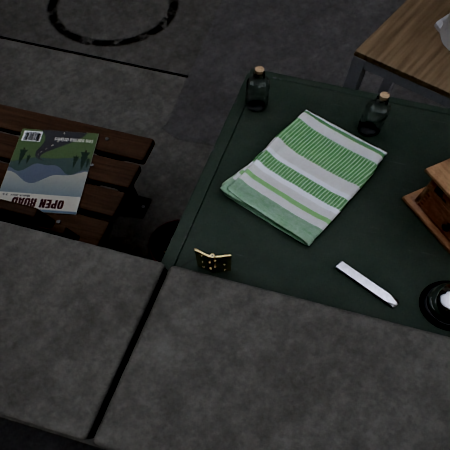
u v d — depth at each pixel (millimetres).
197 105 1964
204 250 760
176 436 586
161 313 654
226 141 854
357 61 1128
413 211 787
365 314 715
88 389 610
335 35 2142
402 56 1098
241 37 2135
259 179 807
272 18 2189
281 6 2224
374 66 1113
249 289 670
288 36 2139
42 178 1291
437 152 845
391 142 854
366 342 638
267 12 2206
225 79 2026
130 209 1741
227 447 581
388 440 585
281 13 2204
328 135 837
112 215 1248
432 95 1085
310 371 621
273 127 868
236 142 853
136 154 1331
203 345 635
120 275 678
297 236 769
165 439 585
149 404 602
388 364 625
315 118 847
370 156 815
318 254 758
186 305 659
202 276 678
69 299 663
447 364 625
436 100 1090
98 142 1349
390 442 584
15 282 673
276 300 663
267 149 822
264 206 776
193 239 769
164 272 699
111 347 634
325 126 842
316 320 651
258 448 581
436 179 695
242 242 767
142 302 661
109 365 623
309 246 764
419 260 754
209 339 639
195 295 666
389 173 825
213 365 624
